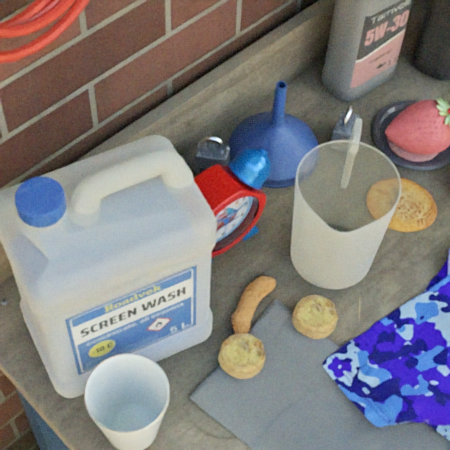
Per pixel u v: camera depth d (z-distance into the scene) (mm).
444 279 1098
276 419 1002
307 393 1020
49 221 806
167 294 925
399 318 1073
